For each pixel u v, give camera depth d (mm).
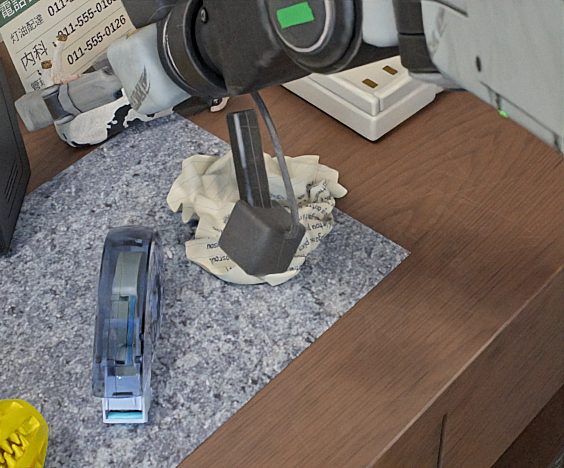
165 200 699
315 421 579
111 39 800
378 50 367
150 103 451
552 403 1066
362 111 719
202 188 695
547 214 682
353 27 356
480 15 277
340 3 352
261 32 391
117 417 576
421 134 739
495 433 742
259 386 595
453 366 602
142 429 577
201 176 697
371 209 690
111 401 572
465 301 634
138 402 572
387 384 594
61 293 646
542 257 657
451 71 312
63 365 609
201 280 650
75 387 598
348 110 727
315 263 657
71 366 608
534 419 1054
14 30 728
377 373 600
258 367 604
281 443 570
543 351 738
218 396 591
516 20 254
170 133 746
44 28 748
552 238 668
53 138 747
